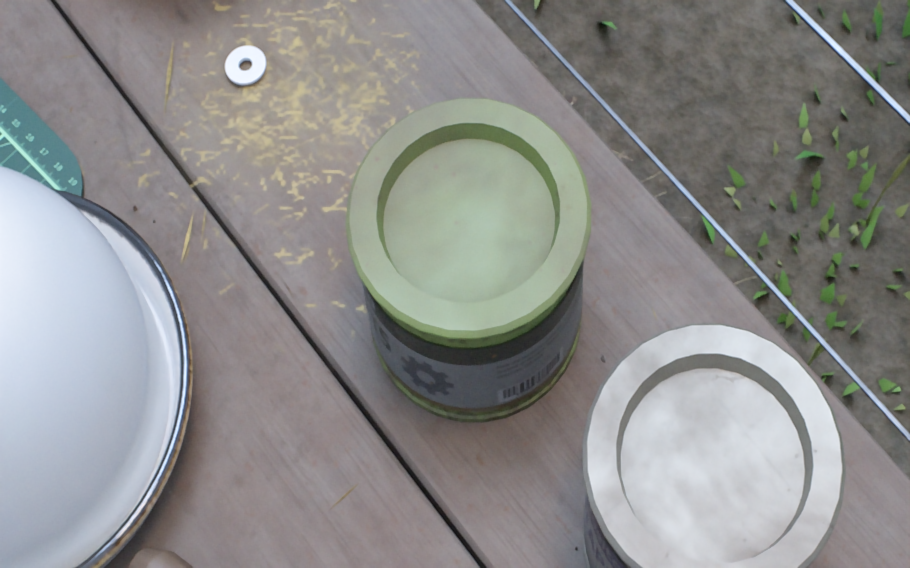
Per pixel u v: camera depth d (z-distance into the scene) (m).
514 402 0.516
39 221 0.450
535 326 0.480
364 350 0.533
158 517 0.506
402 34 0.593
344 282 0.545
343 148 0.569
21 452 0.438
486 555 0.502
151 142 0.570
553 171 0.489
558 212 0.484
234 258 0.549
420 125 0.496
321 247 0.551
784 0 0.756
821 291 1.504
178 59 0.586
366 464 0.515
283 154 0.568
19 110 0.571
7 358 0.428
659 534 0.443
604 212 0.559
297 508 0.508
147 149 0.568
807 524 0.439
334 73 0.584
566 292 0.484
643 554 0.434
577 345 0.536
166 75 0.583
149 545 0.502
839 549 0.505
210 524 0.505
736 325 0.540
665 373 0.462
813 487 0.443
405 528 0.506
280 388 0.527
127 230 0.523
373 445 0.518
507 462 0.516
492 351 0.479
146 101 0.578
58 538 0.471
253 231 0.554
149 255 0.520
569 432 0.521
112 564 0.499
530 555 0.502
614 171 0.567
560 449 0.519
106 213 0.526
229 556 0.500
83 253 0.461
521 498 0.511
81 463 0.459
